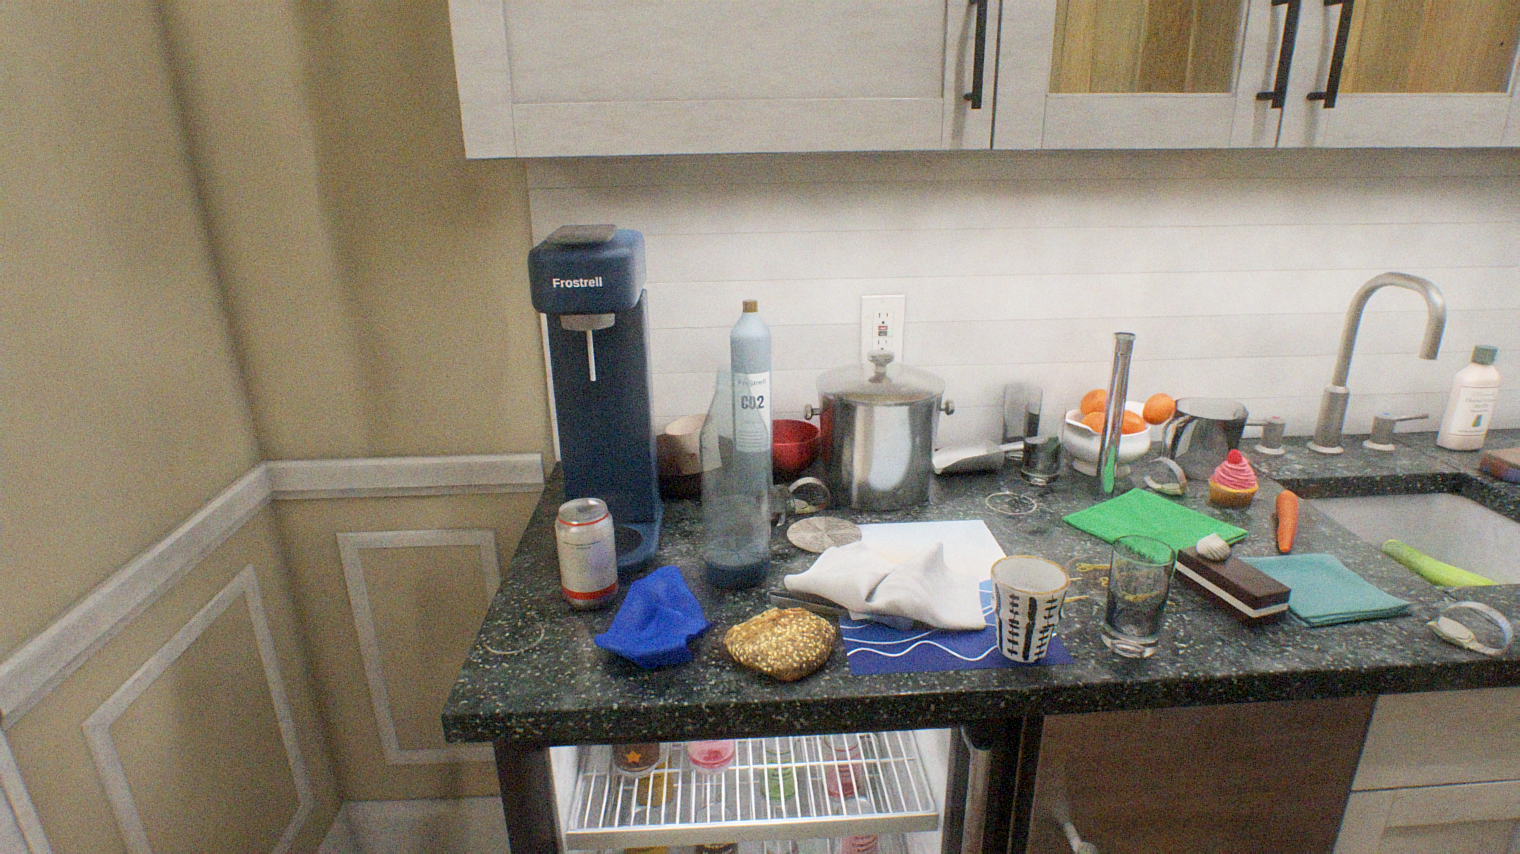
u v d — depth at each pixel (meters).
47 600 0.938
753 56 0.930
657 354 1.362
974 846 0.917
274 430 1.378
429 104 1.225
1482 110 0.985
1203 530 1.140
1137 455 1.292
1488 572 1.281
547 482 1.336
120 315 1.070
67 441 0.975
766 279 1.331
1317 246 1.362
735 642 0.884
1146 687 0.848
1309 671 0.854
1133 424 1.299
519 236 1.296
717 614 0.973
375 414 1.379
